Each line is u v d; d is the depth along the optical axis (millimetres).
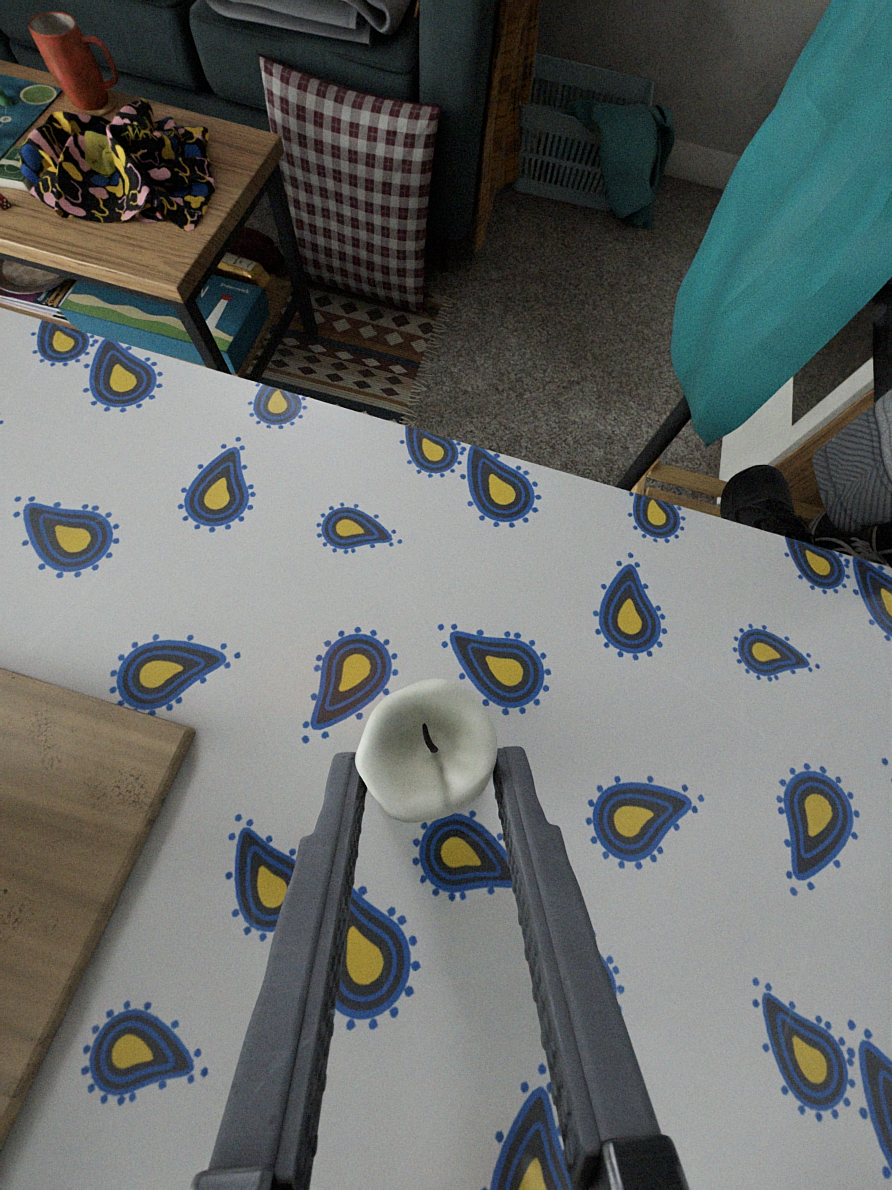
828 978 225
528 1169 194
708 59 1364
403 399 1220
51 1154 185
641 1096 78
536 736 252
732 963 224
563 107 1507
